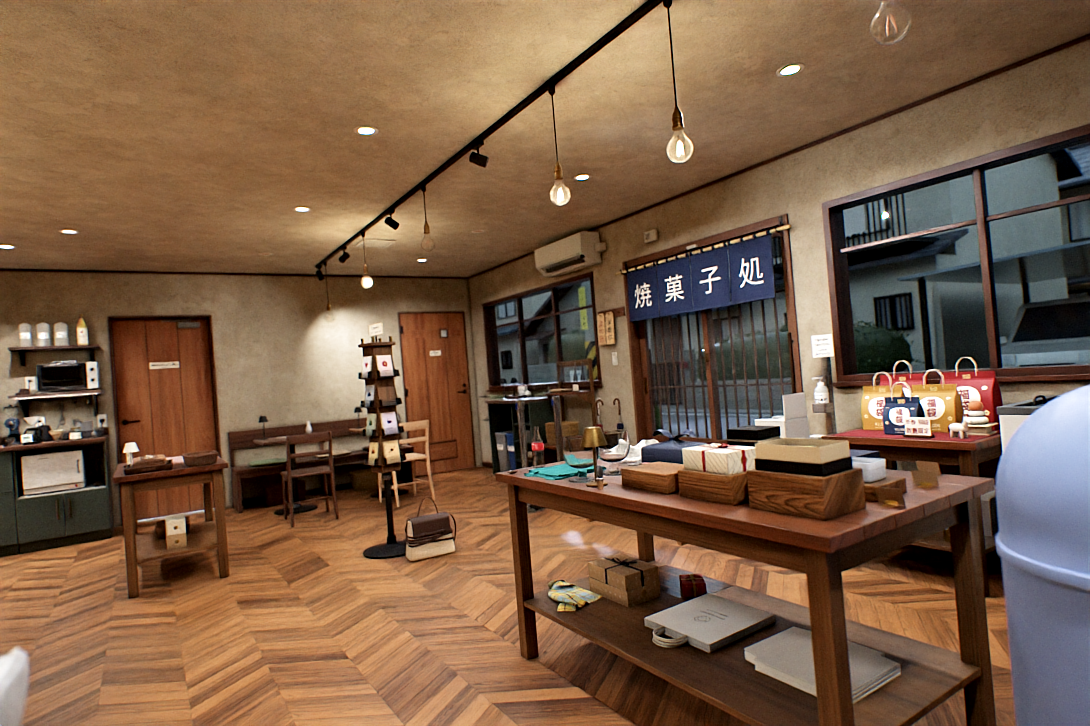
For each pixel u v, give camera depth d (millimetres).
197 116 2936
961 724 1877
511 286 7284
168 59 2429
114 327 6197
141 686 2566
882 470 1681
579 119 3328
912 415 3105
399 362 7642
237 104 2848
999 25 2680
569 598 2472
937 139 3380
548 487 2251
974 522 1759
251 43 2364
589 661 2472
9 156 3220
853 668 1729
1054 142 2951
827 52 2800
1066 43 2888
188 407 6504
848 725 1388
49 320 5824
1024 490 1135
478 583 3517
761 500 1611
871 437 3158
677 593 2475
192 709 2341
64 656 2944
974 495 1694
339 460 6785
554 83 2847
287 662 2684
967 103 3250
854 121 3679
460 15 2291
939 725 1881
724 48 2690
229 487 6559
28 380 5691
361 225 5149
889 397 3225
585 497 2064
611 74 2846
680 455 2181
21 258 5344
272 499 6455
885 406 3231
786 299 4276
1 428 5597
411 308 7765
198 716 2285
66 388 5579
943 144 3357
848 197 3810
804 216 4072
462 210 4937
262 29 2279
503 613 3043
